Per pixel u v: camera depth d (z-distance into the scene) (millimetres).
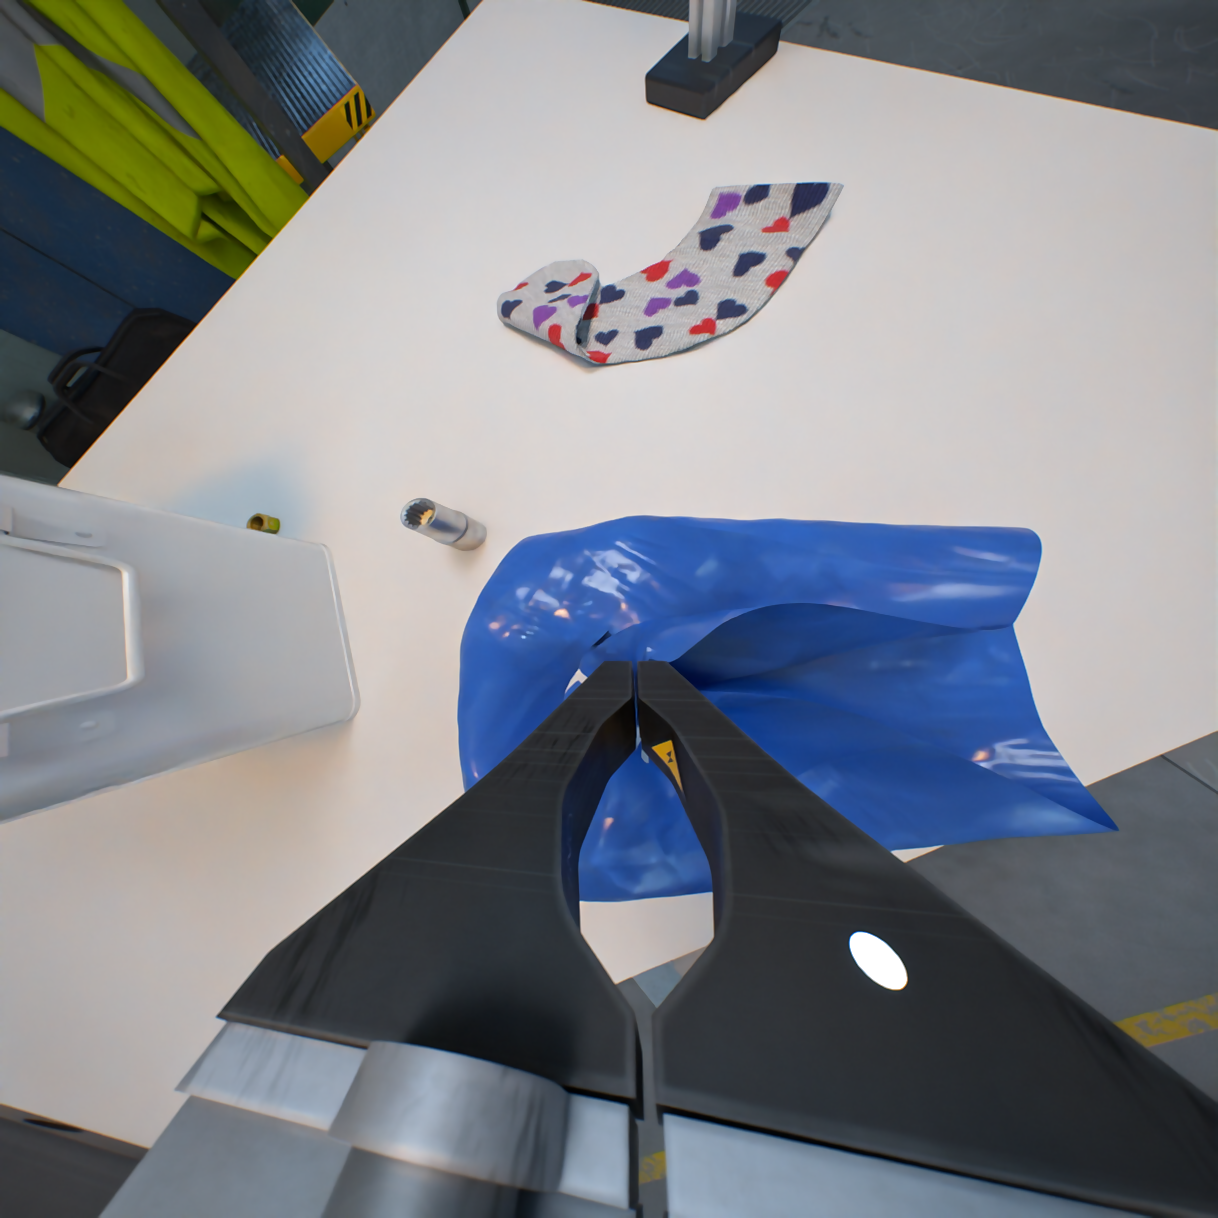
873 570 136
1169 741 124
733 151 198
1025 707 135
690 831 129
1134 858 651
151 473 335
